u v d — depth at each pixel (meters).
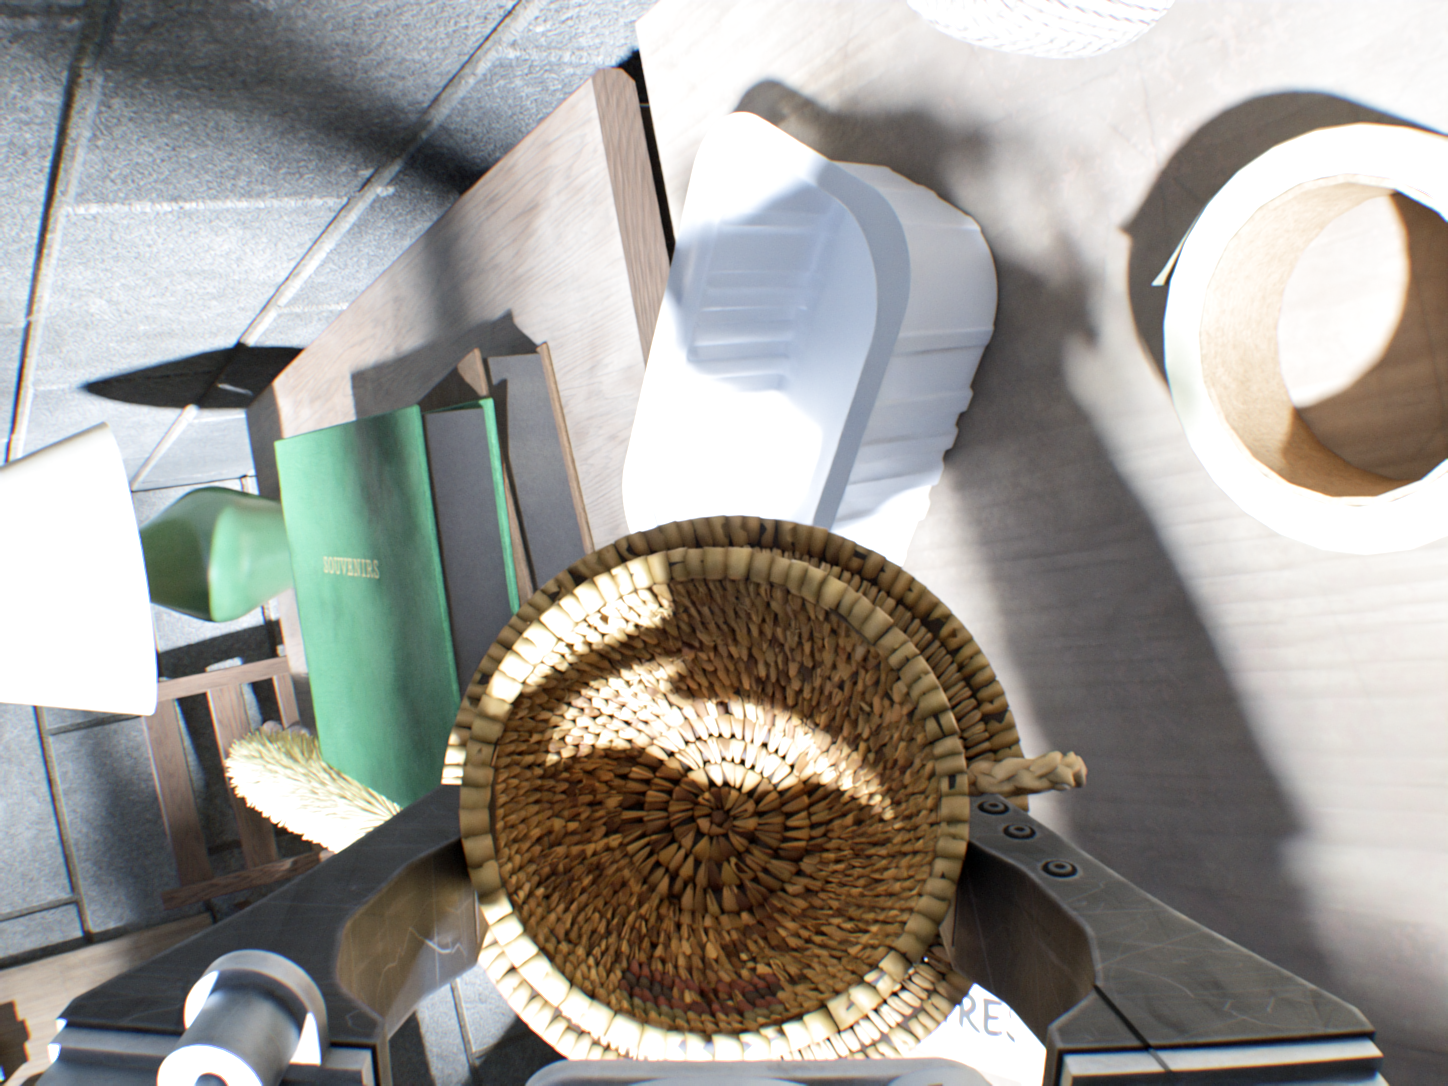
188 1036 0.119
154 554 0.974
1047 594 0.405
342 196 0.772
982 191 0.401
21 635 0.861
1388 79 0.282
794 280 0.478
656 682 0.229
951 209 0.404
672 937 0.225
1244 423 0.302
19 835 1.747
